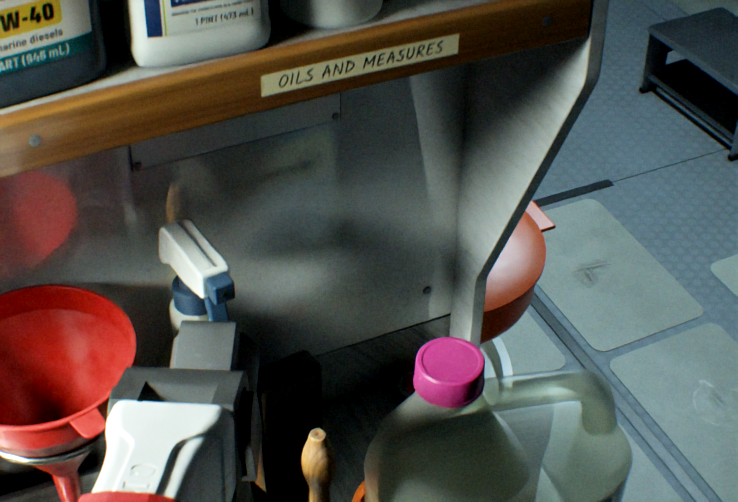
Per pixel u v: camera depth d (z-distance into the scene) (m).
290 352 1.051
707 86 3.401
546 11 0.737
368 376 1.113
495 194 0.959
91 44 0.673
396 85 0.926
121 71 0.701
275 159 0.917
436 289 1.085
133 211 0.887
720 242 2.822
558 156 3.099
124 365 0.857
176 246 0.825
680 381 2.449
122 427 0.574
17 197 0.833
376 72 0.708
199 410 0.595
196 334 0.716
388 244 1.025
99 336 0.879
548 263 2.752
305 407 1.012
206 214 0.919
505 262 1.400
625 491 2.216
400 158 0.973
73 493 0.902
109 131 0.650
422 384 0.734
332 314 1.045
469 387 0.728
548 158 0.874
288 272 0.993
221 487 0.590
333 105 0.908
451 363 0.737
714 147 3.147
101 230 0.884
